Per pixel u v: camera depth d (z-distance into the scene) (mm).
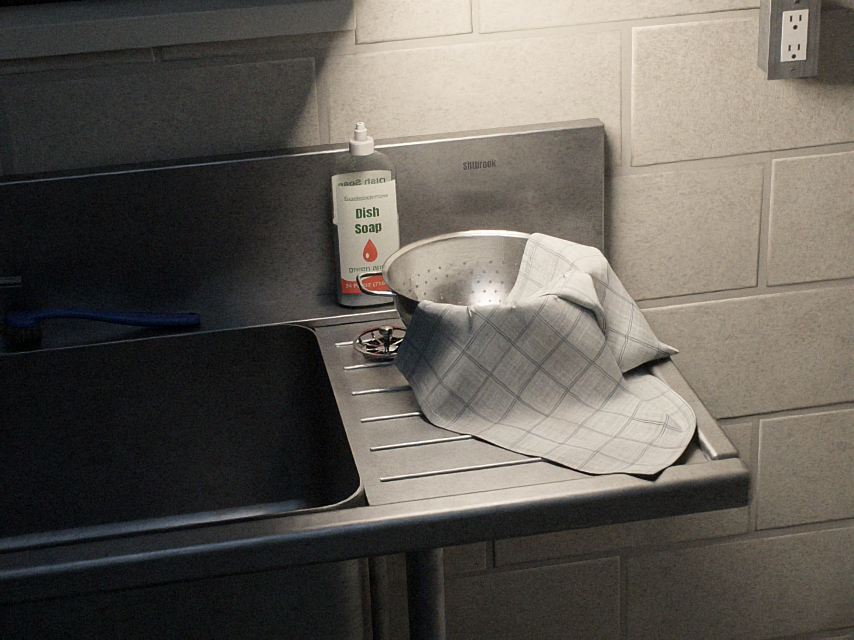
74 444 2246
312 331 2209
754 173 2396
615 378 2018
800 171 2408
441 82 2257
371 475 1893
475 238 2183
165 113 2206
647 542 2612
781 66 2283
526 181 2300
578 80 2292
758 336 2502
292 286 2298
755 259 2451
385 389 2073
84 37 2131
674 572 2645
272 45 2195
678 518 2605
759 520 2635
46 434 2233
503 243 2181
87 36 2131
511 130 2276
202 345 2223
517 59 2264
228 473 2305
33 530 2281
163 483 2293
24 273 2222
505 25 2241
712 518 2617
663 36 2288
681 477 1840
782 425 2573
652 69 2304
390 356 2129
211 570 1765
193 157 2227
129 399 2235
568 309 1993
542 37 2259
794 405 2561
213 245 2254
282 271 2287
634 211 2385
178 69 2187
